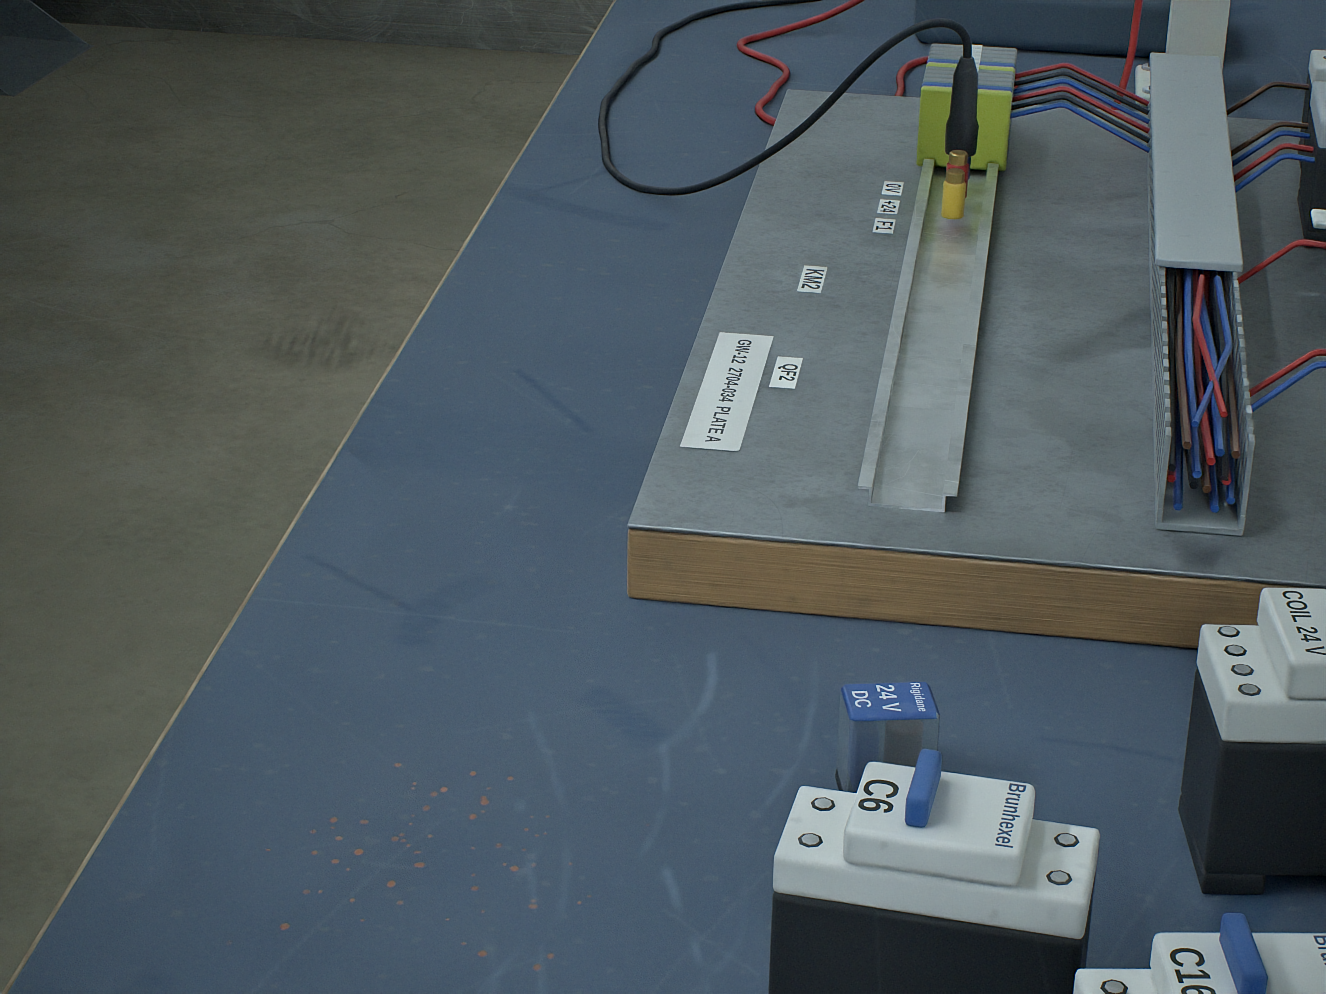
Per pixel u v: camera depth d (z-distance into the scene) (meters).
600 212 1.292
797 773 0.843
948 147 1.222
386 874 0.790
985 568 0.916
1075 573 0.912
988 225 1.178
